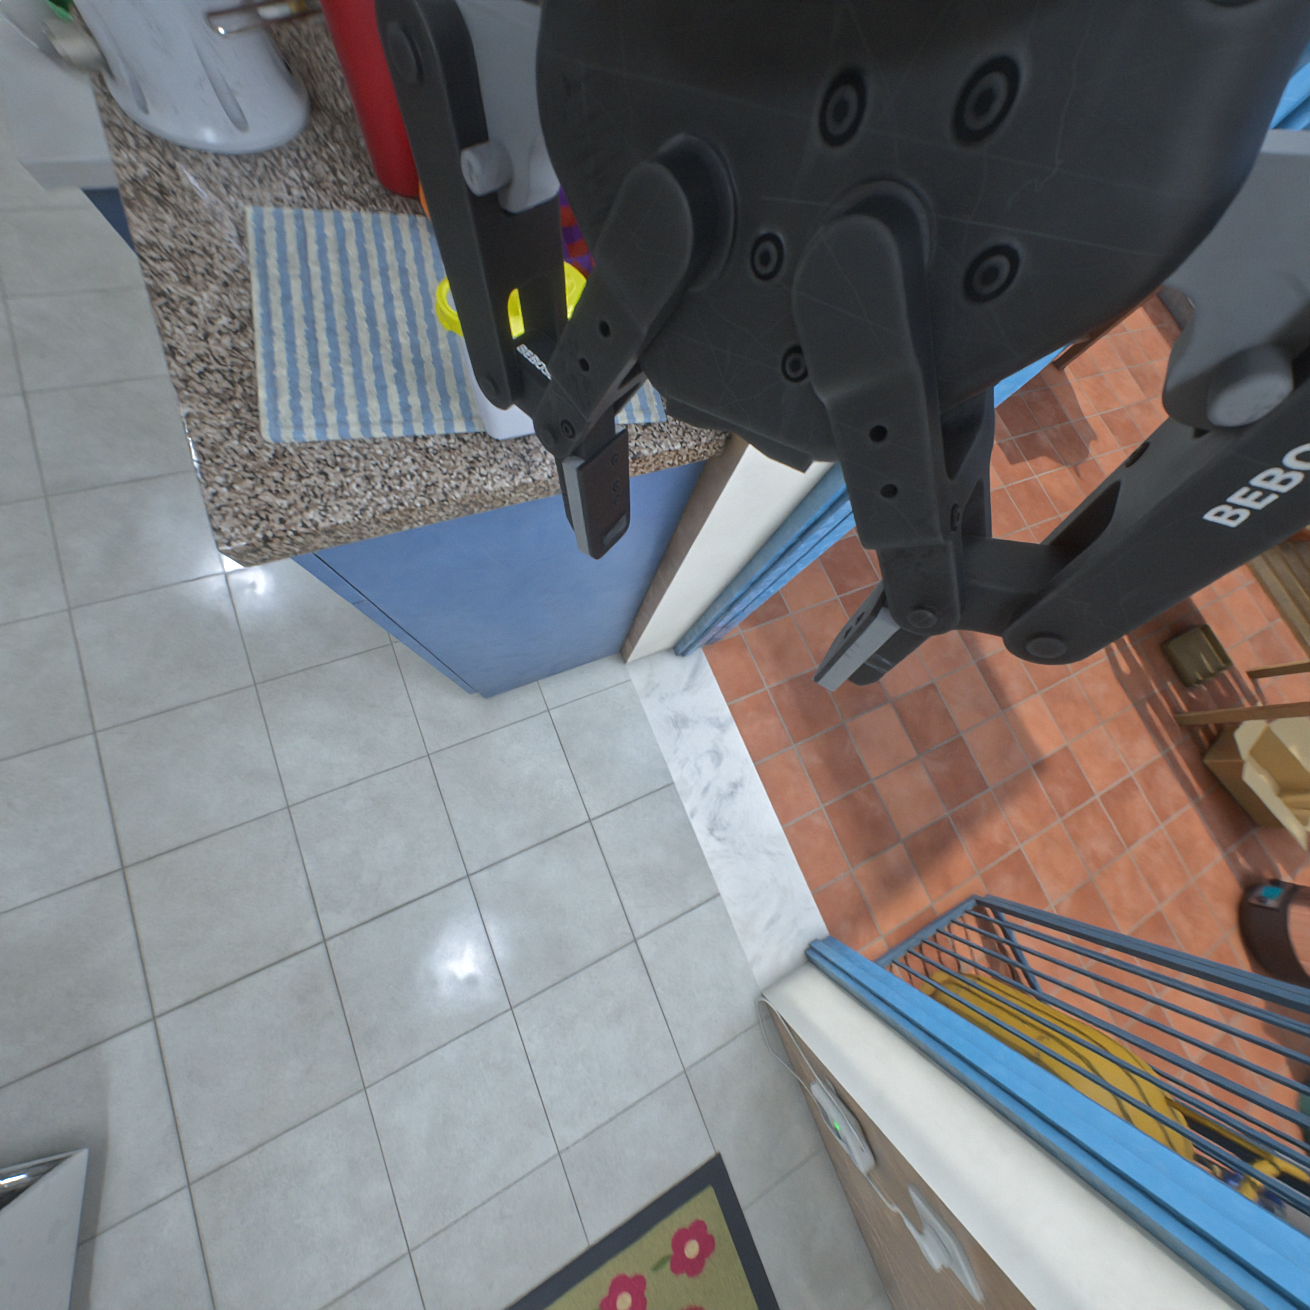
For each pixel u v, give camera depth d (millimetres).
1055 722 1507
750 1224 995
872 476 63
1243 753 1502
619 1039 1032
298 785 1029
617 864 1123
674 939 1107
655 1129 1003
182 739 1006
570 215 407
